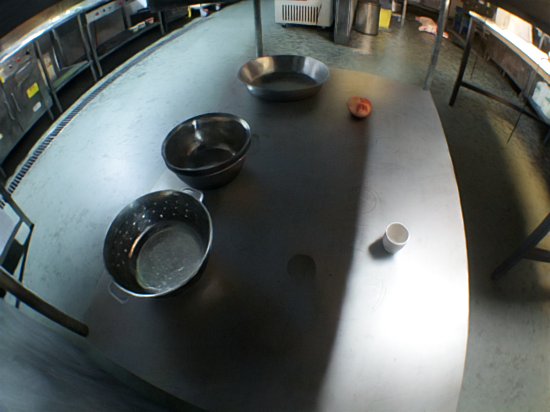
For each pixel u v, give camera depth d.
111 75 2.083
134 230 0.664
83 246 0.925
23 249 0.885
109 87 1.888
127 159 1.249
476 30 3.312
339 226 0.727
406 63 2.014
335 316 0.575
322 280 0.632
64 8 0.286
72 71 1.745
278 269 0.653
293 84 1.215
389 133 0.982
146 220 0.685
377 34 2.519
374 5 2.196
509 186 1.111
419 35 2.808
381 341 0.530
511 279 0.791
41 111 1.452
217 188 0.796
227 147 0.887
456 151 1.267
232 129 0.856
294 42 2.223
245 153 0.748
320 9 2.267
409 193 0.795
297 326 0.563
